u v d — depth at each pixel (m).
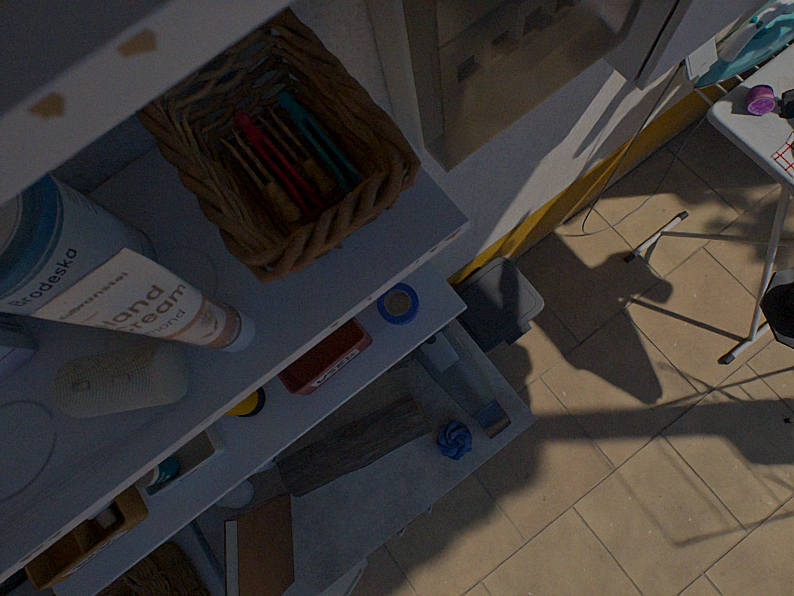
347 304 0.354
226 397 0.347
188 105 0.352
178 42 0.111
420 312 0.675
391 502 0.976
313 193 0.343
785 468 1.672
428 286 0.683
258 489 1.010
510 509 1.736
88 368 0.316
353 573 1.558
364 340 0.625
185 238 0.382
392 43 0.431
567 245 1.949
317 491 0.996
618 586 1.641
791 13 1.070
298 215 0.342
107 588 0.966
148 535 0.641
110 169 0.400
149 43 0.106
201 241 0.380
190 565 0.991
